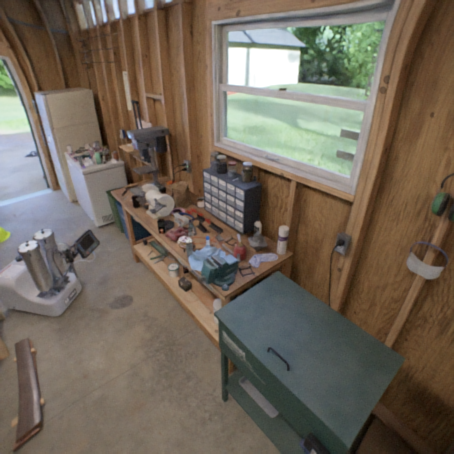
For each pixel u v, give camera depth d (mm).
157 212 2190
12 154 6833
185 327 2426
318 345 1297
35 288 2498
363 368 1188
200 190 2803
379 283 1568
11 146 7490
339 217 1638
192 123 2446
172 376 2046
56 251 2466
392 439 1632
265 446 1645
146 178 3703
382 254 1499
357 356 1241
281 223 2035
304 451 1445
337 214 1642
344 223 1624
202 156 2571
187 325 2444
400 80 1105
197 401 1889
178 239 2022
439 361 1419
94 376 2020
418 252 1338
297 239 1962
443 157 1125
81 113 3997
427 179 1204
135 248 3008
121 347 2248
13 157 6615
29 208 4305
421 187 1236
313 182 1593
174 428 1731
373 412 1786
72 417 1776
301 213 1855
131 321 2477
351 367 1195
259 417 1608
